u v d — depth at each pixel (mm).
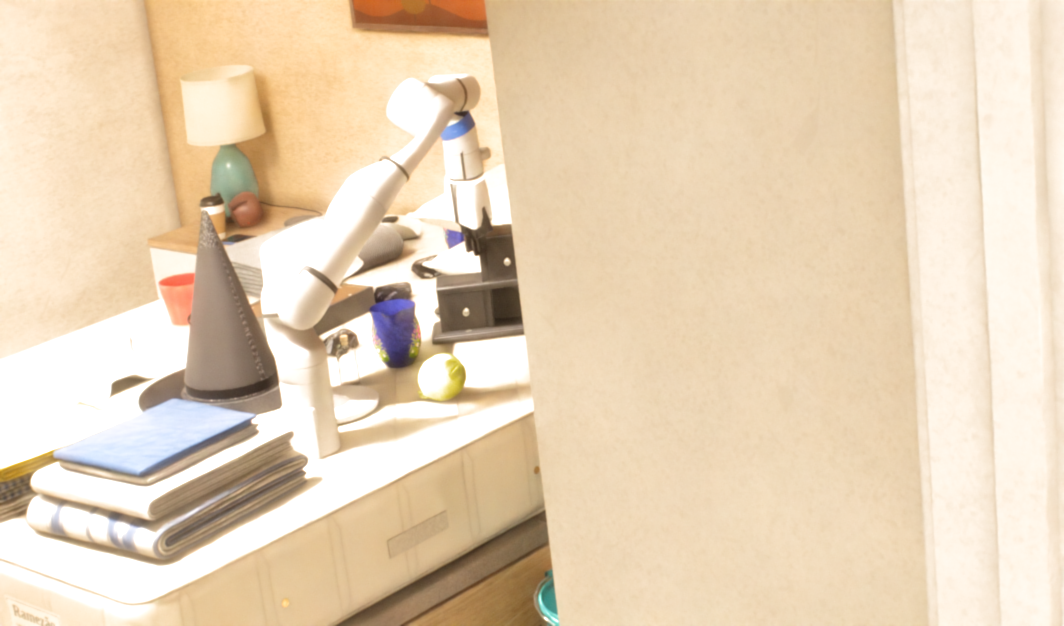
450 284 4312
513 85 1674
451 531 3785
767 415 1601
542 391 1760
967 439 1010
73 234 5835
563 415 1752
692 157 1573
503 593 3896
